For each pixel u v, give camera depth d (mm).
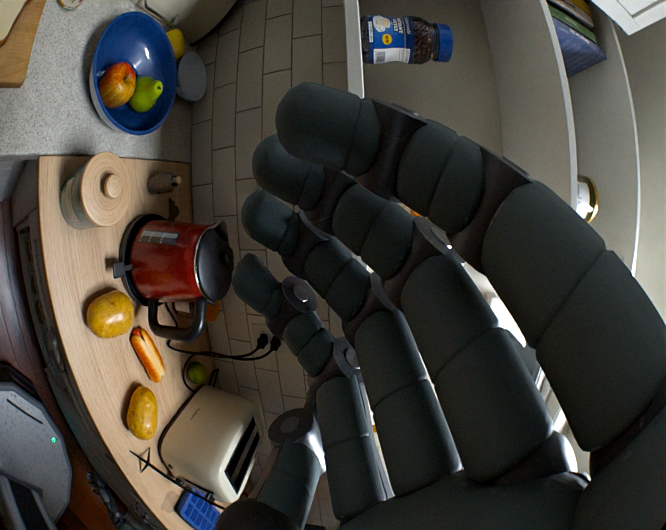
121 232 352
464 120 474
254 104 530
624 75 162
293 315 87
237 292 86
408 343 61
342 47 481
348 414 65
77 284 238
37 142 136
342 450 57
